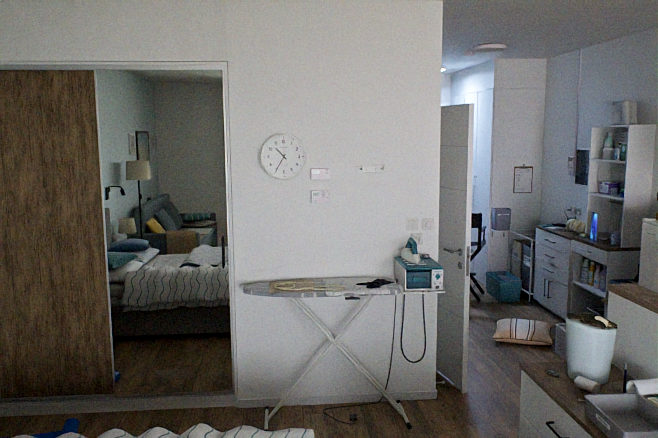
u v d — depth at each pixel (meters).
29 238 3.780
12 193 3.733
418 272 3.573
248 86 3.724
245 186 3.810
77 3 3.570
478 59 6.760
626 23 4.594
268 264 3.893
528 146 6.857
